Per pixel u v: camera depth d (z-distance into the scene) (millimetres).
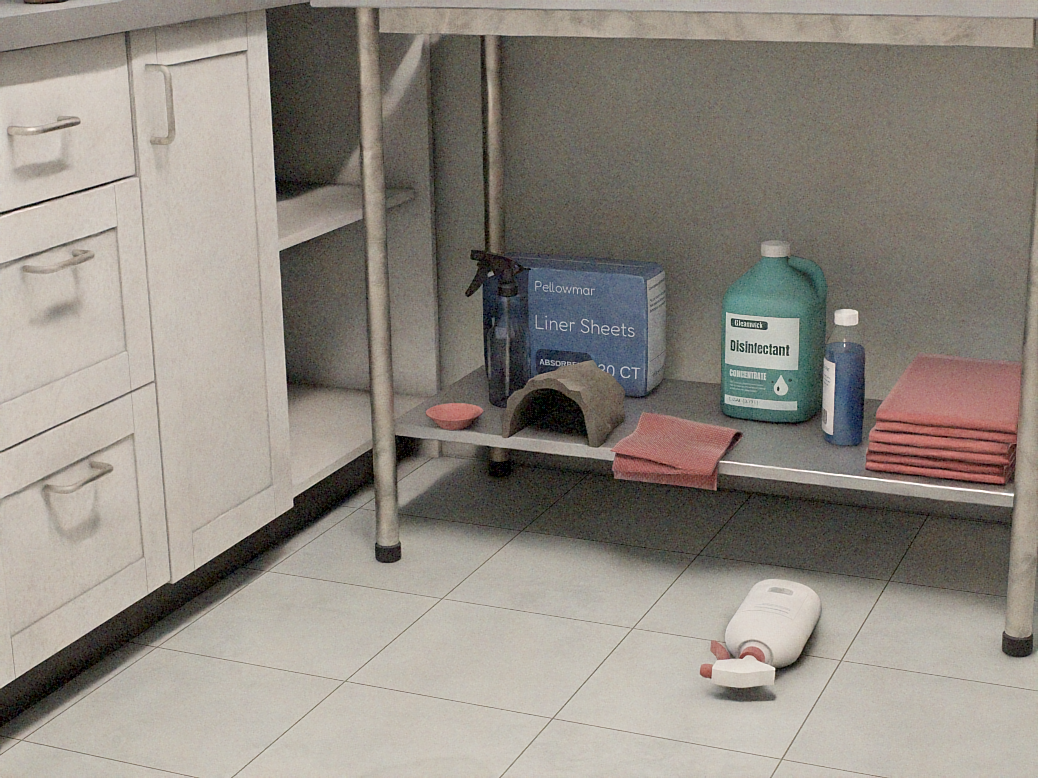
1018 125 2826
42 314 2223
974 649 2521
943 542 2911
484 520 3048
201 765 2241
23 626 2247
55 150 2215
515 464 3325
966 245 2909
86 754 2273
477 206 3239
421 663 2513
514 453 3328
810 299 2766
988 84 2828
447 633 2608
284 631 2626
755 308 2769
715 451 2657
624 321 2917
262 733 2320
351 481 3187
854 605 2676
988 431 2507
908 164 2911
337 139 3273
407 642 2581
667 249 3116
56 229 2225
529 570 2832
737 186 3036
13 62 2127
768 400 2799
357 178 3278
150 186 2398
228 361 2625
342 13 3201
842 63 2910
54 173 2217
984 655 2502
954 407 2564
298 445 3079
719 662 2388
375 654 2544
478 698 2405
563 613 2669
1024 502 2432
